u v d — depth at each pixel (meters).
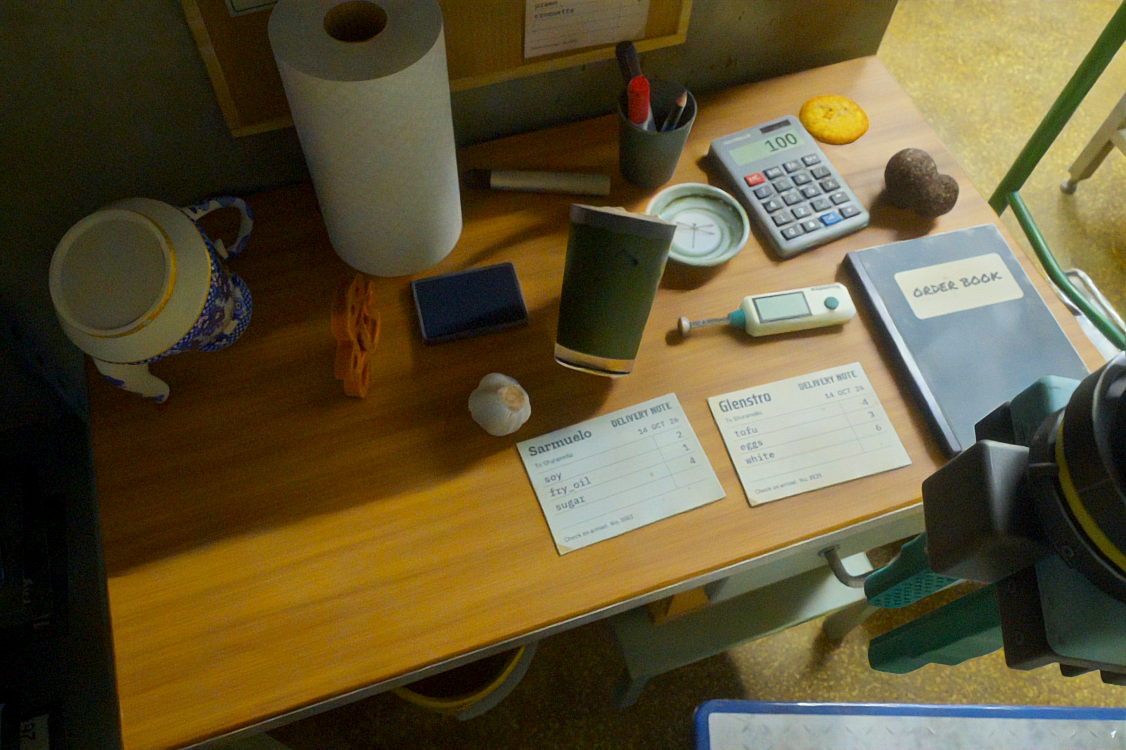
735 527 0.708
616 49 0.792
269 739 0.866
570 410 0.757
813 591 1.272
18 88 0.722
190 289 0.628
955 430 0.742
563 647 1.439
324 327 0.792
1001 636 0.301
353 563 0.685
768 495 0.721
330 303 0.805
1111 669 0.255
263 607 0.666
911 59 2.169
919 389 0.761
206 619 0.660
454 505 0.711
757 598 1.264
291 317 0.796
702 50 0.935
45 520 0.947
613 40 0.863
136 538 0.690
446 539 0.697
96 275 0.627
